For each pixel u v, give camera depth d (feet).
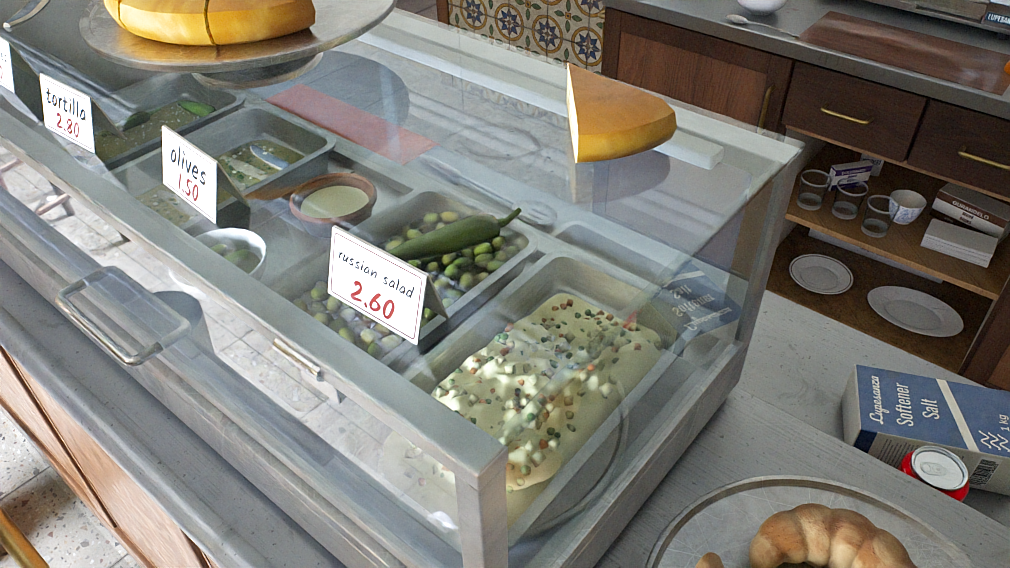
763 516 2.183
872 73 5.764
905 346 7.026
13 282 3.075
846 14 6.427
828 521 2.024
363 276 1.464
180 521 2.267
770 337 3.582
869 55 5.824
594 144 1.813
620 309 2.511
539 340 2.398
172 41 1.988
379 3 2.218
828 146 7.944
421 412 1.334
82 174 1.939
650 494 2.220
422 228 2.752
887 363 3.443
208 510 2.259
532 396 2.107
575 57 10.110
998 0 5.852
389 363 2.207
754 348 3.531
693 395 2.196
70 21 3.356
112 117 3.540
